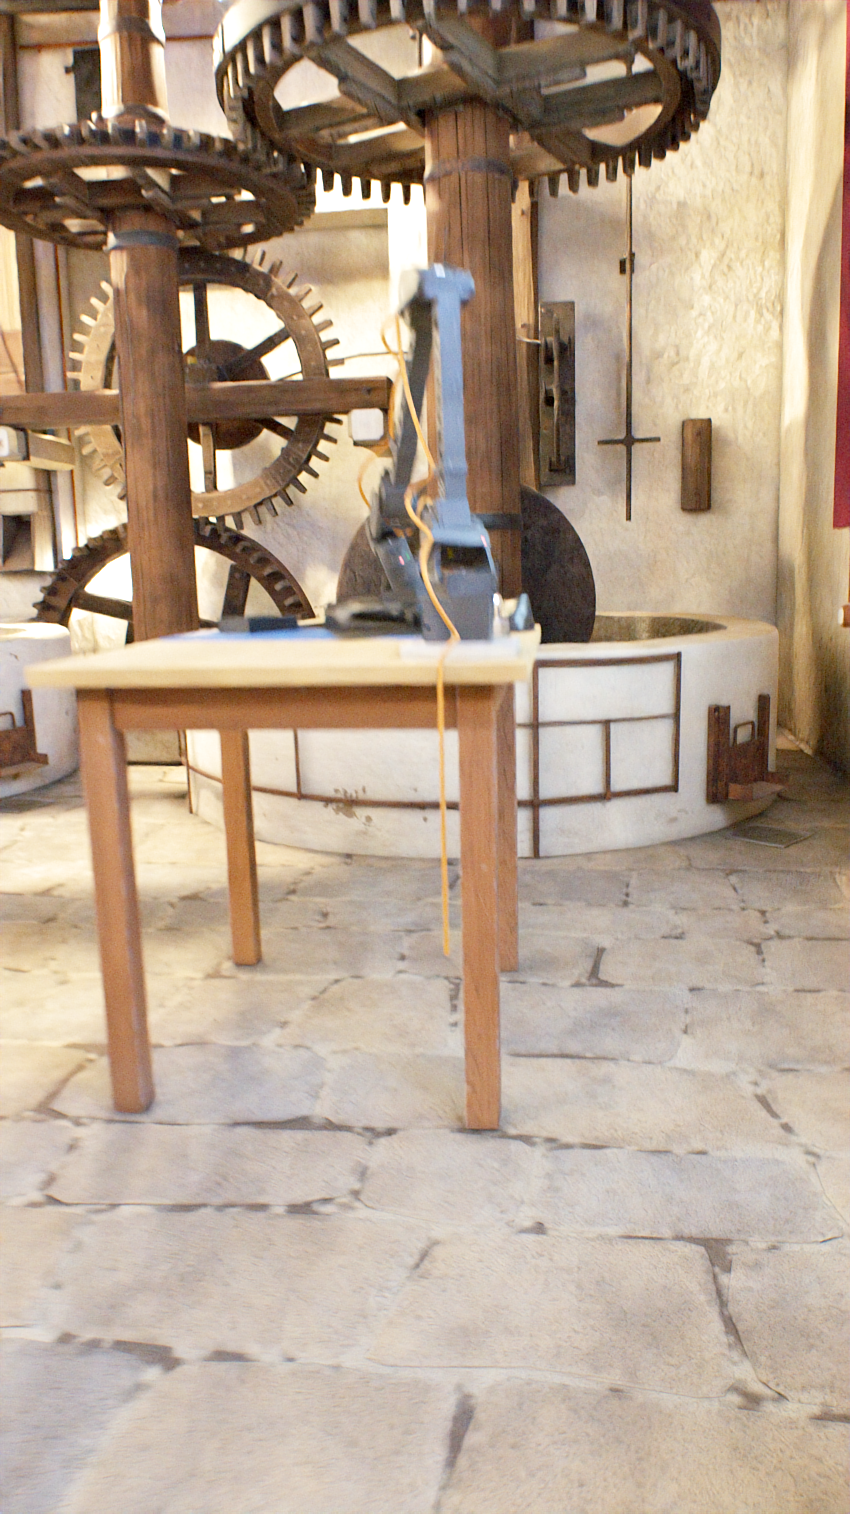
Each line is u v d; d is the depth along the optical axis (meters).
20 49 5.207
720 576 5.293
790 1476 0.971
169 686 1.538
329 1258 1.309
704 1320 1.183
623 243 5.062
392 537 1.916
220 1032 1.959
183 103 5.182
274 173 4.122
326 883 2.857
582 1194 1.431
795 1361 1.115
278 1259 1.309
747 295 5.039
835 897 2.635
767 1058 1.804
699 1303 1.211
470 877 1.528
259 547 5.405
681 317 5.093
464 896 1.534
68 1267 1.302
